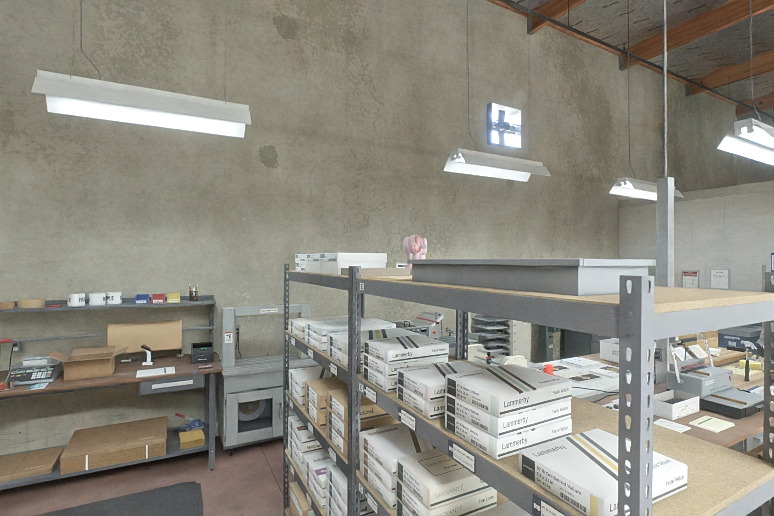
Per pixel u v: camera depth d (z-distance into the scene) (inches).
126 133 149.65
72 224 141.86
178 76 157.94
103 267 146.25
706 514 30.72
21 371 119.54
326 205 187.37
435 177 216.93
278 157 176.75
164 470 137.24
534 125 253.41
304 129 182.35
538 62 255.30
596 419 49.00
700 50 290.99
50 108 101.21
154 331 146.04
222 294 165.73
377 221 200.12
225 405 144.62
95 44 144.97
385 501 59.12
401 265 206.06
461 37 225.58
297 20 180.77
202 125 117.66
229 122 120.17
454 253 223.02
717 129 369.54
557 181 263.62
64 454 120.56
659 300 29.93
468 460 41.35
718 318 31.46
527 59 250.58
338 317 112.45
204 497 121.82
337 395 79.04
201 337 161.92
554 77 262.47
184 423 158.89
